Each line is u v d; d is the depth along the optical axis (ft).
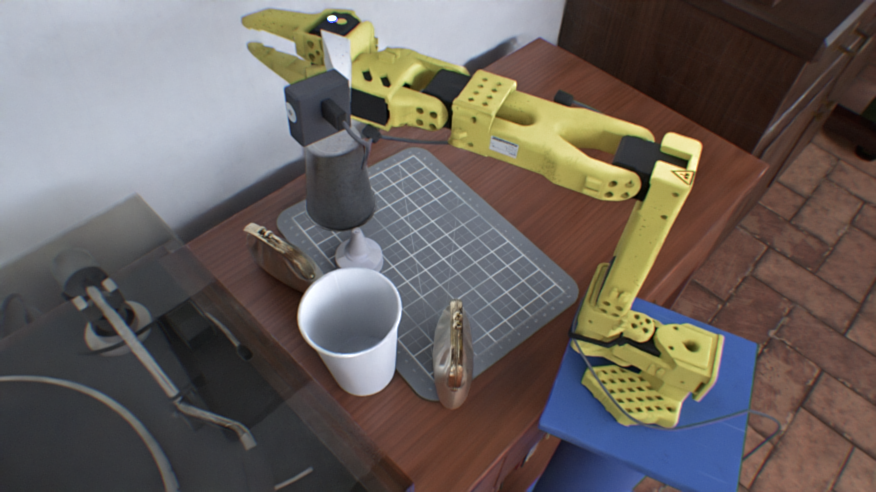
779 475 4.217
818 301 5.205
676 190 1.201
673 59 3.239
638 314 1.689
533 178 2.527
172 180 2.195
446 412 1.863
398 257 2.208
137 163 2.042
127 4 1.706
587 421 1.742
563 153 1.257
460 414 1.862
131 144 1.982
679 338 1.659
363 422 1.825
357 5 2.359
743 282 5.281
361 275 1.731
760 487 4.156
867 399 4.638
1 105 1.611
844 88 5.185
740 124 3.171
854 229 5.779
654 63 3.334
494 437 1.823
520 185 2.497
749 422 4.457
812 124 4.833
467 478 1.741
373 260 2.127
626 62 3.458
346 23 1.370
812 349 4.892
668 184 1.200
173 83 1.966
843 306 5.188
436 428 1.829
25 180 1.783
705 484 1.648
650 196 1.239
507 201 2.435
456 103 1.287
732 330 4.960
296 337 1.990
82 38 1.668
